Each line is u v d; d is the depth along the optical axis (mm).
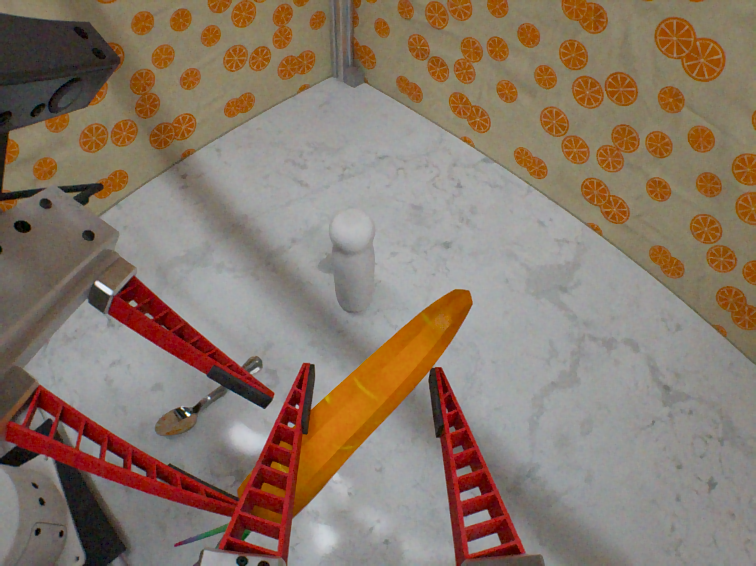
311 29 660
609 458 429
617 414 456
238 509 122
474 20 518
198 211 590
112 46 437
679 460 423
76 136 475
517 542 117
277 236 571
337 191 616
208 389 457
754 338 470
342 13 646
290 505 130
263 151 657
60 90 126
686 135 407
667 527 382
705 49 335
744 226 408
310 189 616
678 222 480
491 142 642
